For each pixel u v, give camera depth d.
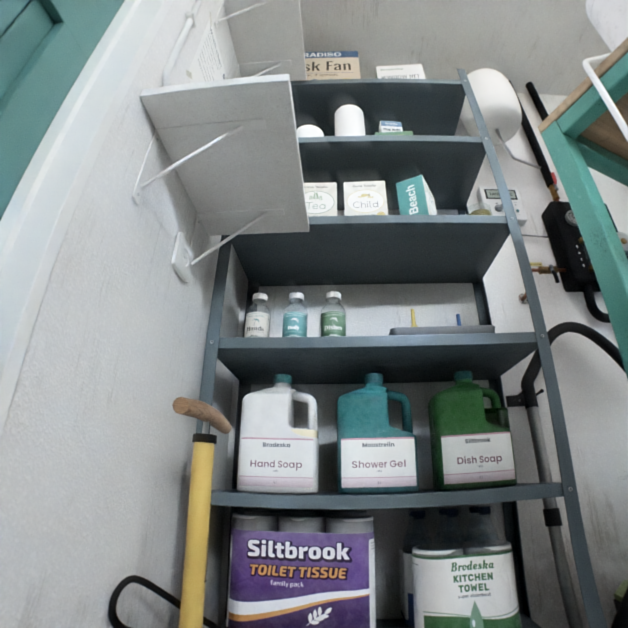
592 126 0.465
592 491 1.009
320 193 1.144
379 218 1.033
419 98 1.364
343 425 0.861
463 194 1.382
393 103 1.390
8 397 0.348
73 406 0.456
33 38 0.480
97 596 0.464
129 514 0.565
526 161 1.485
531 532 0.977
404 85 1.315
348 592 0.708
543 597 0.903
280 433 0.854
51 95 0.498
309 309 1.322
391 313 1.300
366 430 0.848
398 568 0.963
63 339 0.444
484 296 1.284
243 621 0.699
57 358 0.431
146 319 0.670
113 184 0.556
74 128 0.505
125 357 0.593
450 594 0.690
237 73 1.240
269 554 0.758
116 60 0.582
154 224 0.701
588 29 1.489
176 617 0.689
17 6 0.456
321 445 1.126
